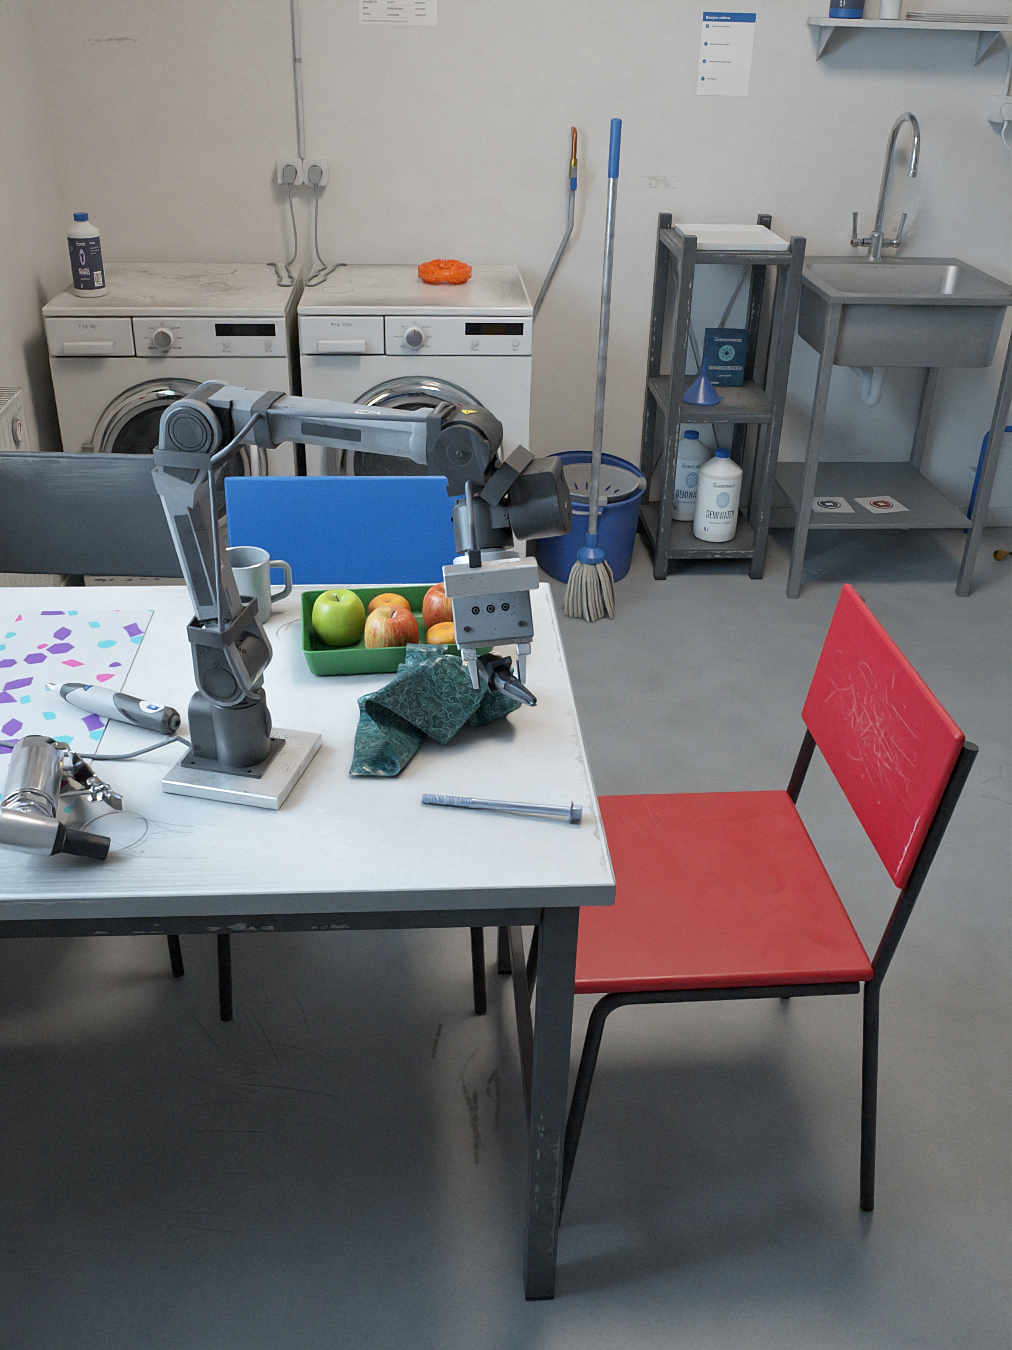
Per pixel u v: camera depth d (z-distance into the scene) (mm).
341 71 3370
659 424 3925
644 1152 1894
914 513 3618
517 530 1215
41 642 1720
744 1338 1633
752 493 4013
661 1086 2010
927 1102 1990
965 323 3302
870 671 1666
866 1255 1745
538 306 3697
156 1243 1738
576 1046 2083
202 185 3490
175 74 3346
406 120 3442
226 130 3424
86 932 1321
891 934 1568
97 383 3139
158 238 3552
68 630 1753
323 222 3561
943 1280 1712
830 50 3422
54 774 1354
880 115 3514
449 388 3197
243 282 3332
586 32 3362
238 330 3092
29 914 1255
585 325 3756
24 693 1597
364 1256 1728
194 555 1304
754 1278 1710
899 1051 2086
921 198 3634
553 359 3801
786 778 2806
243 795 1386
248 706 1389
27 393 3179
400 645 1658
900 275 3617
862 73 3456
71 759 1410
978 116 3531
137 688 1617
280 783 1403
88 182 3466
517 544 3455
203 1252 1727
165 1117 1932
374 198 3537
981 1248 1757
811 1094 2001
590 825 1375
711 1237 1766
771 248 3300
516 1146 1900
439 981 2212
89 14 3262
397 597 1758
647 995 1586
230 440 1238
